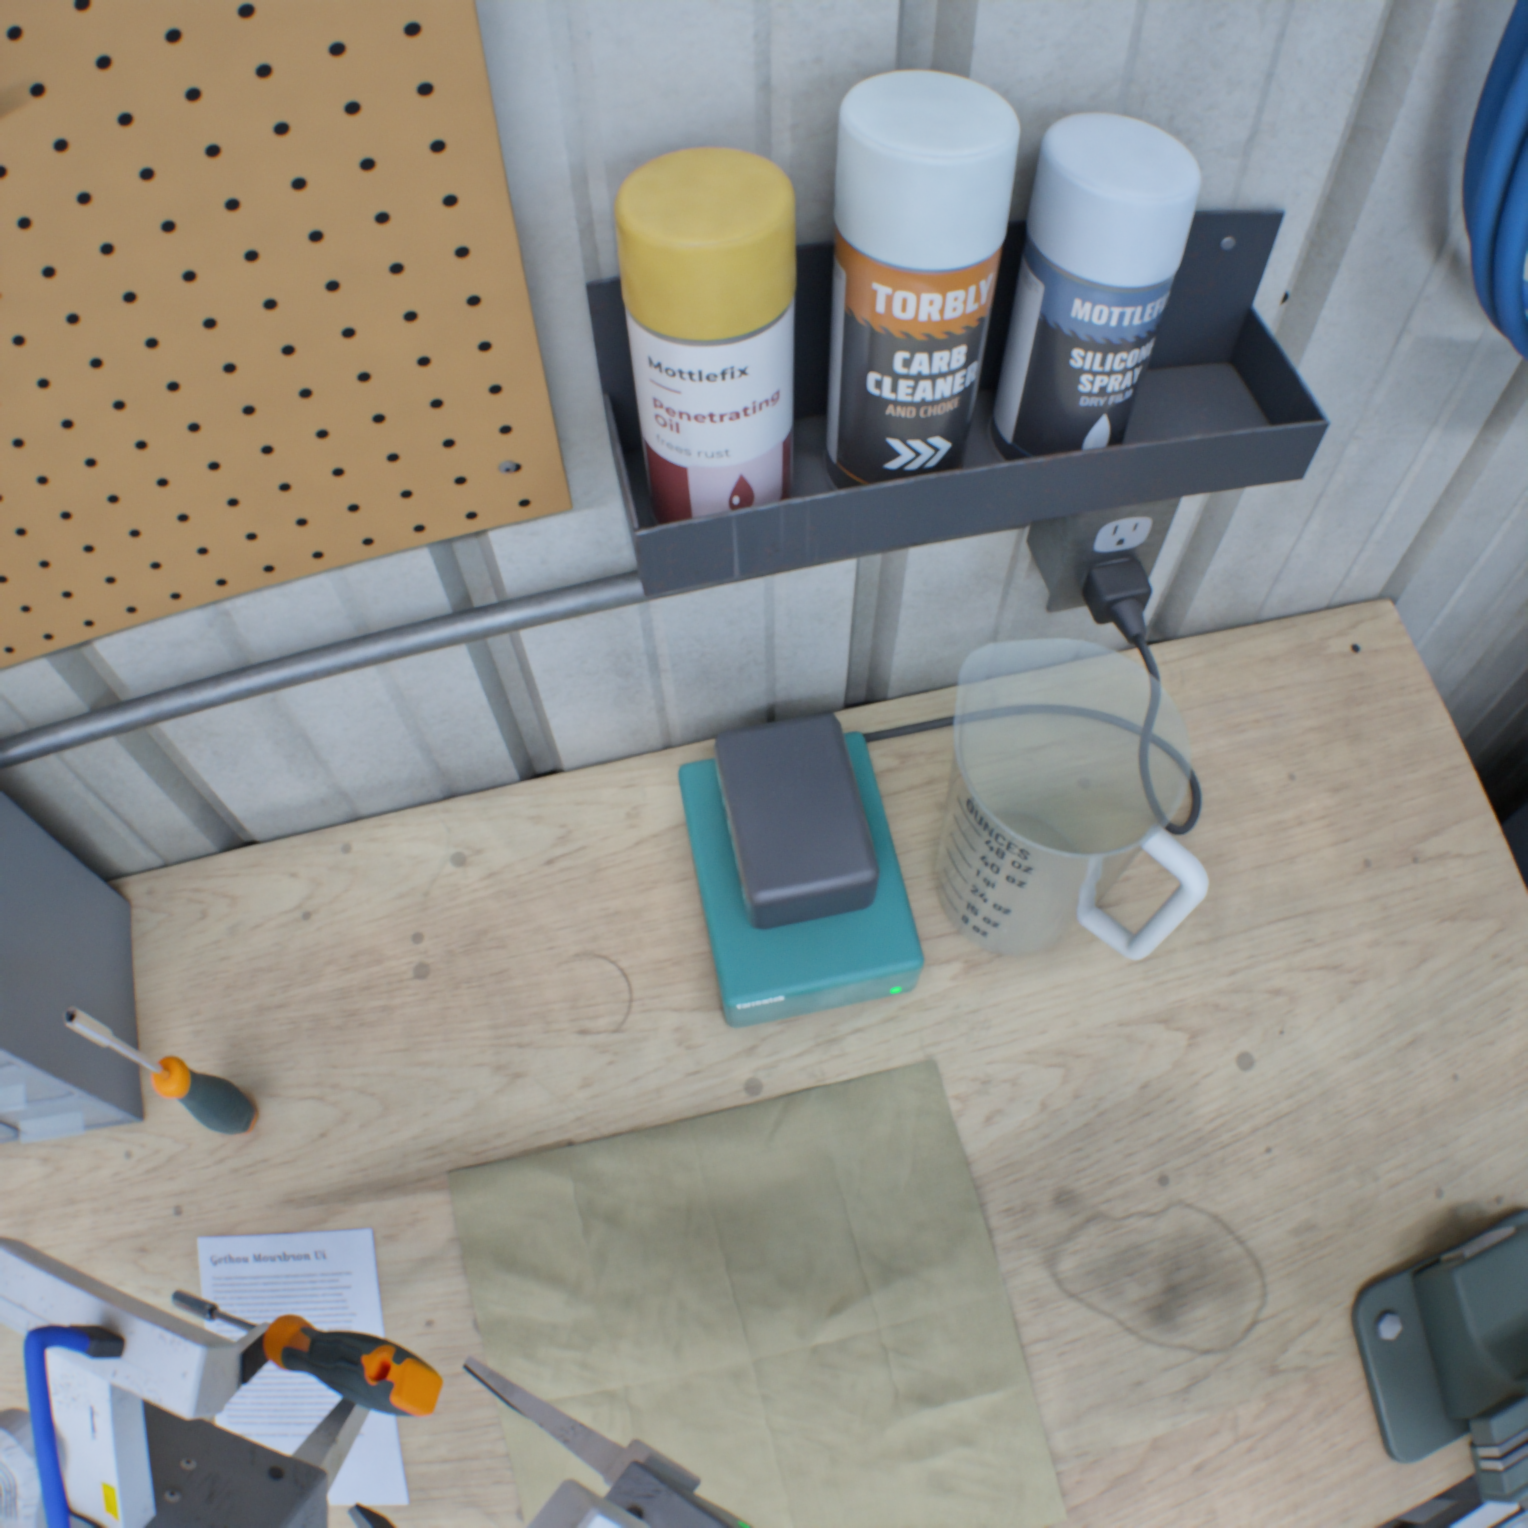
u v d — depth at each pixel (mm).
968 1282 677
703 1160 711
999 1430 637
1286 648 870
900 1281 679
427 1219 694
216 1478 344
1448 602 945
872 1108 726
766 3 368
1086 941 772
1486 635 1026
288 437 466
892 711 845
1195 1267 678
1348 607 888
